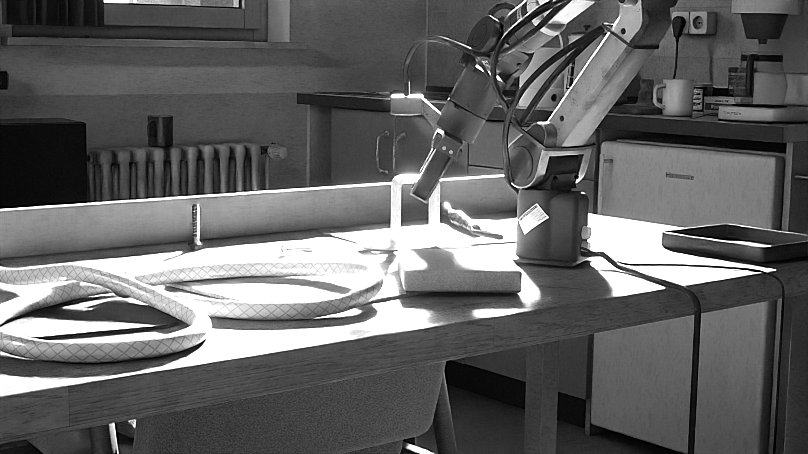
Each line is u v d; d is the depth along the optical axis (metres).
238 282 1.445
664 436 3.369
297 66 4.520
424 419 2.264
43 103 3.942
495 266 1.430
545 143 1.571
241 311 1.261
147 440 1.939
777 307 3.097
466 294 1.420
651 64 4.038
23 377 1.038
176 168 4.090
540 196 1.607
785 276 1.627
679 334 3.305
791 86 3.204
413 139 4.072
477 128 1.681
